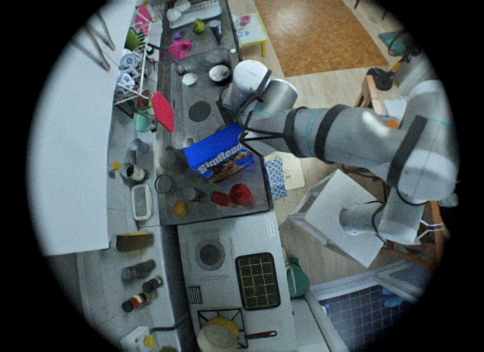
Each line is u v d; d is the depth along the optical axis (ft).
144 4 3.275
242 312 2.529
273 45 6.884
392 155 0.768
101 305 1.562
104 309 1.578
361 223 2.207
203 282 2.707
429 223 2.232
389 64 6.121
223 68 4.107
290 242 5.180
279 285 2.568
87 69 0.973
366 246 2.671
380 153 0.814
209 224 2.910
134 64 1.822
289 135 1.196
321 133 1.033
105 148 1.114
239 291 2.615
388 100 5.743
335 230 2.804
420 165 0.635
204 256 2.758
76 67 0.878
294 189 5.516
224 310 2.525
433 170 0.595
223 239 2.830
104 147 1.105
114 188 2.286
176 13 3.730
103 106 1.127
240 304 2.564
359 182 5.304
